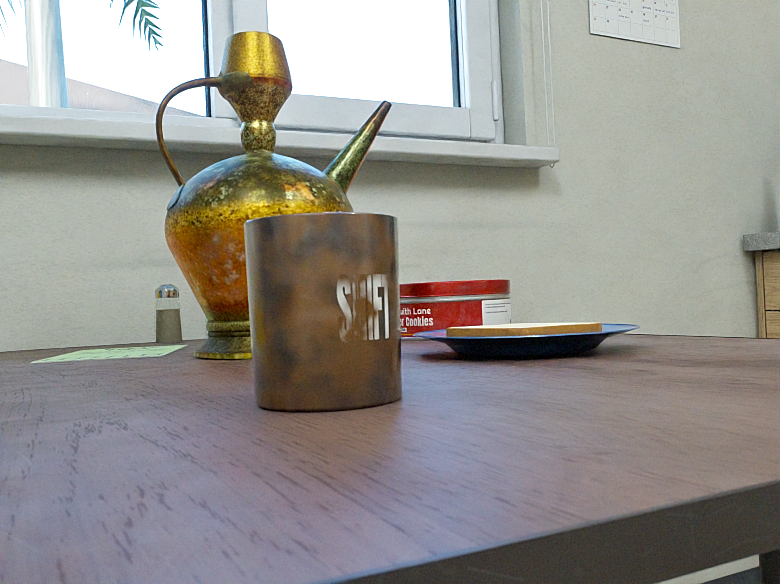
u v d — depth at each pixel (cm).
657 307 169.3
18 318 112.0
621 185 165.5
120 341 118.4
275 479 22.7
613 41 165.6
